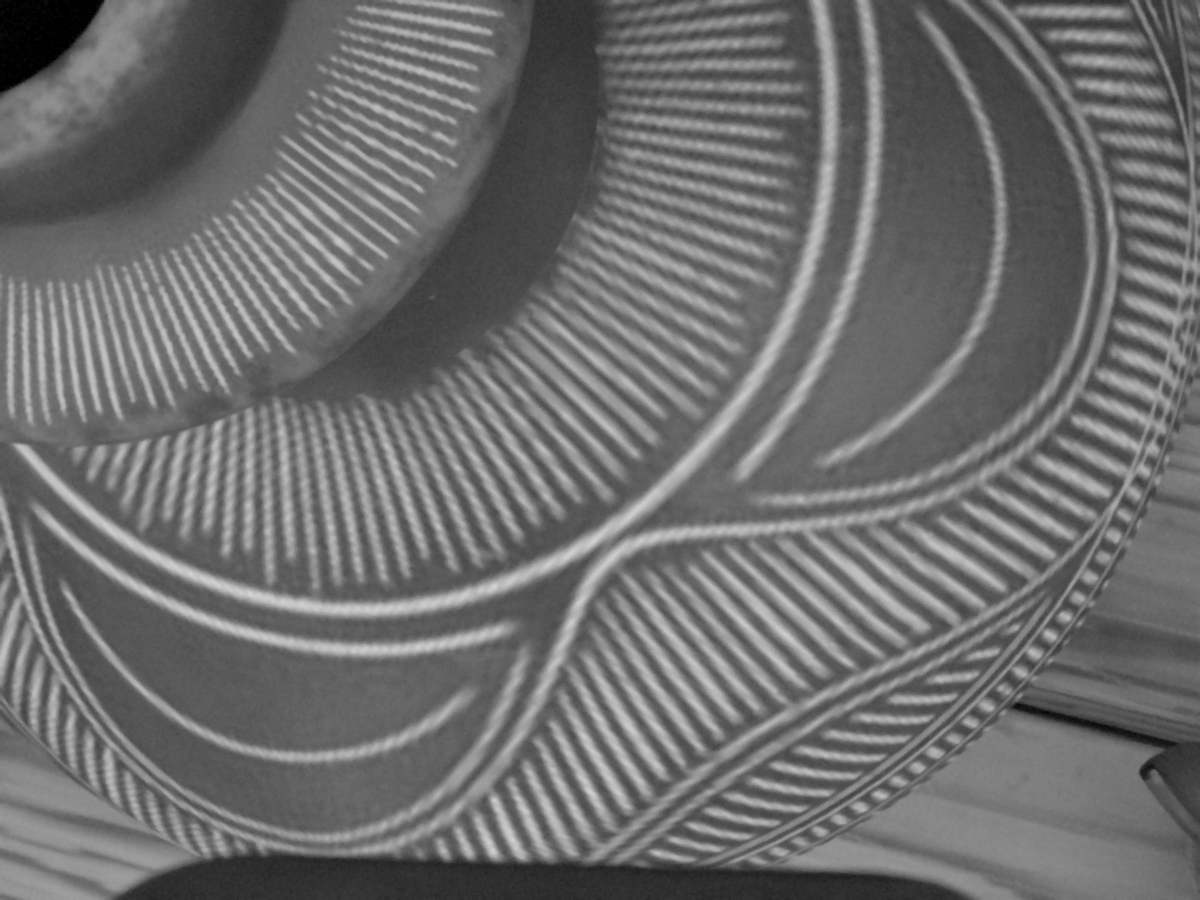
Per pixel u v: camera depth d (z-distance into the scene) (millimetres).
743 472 337
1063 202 347
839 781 367
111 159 242
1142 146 357
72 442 261
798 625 347
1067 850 489
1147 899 486
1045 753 490
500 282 320
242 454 336
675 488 336
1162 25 363
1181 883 485
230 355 256
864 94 335
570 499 335
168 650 355
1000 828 491
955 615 356
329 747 356
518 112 308
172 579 349
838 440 339
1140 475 370
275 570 343
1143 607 488
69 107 233
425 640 344
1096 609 490
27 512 356
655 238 327
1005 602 359
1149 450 370
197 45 238
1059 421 353
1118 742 488
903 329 339
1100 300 353
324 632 346
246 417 333
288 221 253
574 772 354
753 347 333
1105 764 488
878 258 336
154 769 371
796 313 334
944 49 340
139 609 354
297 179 253
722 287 331
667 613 343
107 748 373
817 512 341
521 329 326
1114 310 355
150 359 257
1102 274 352
